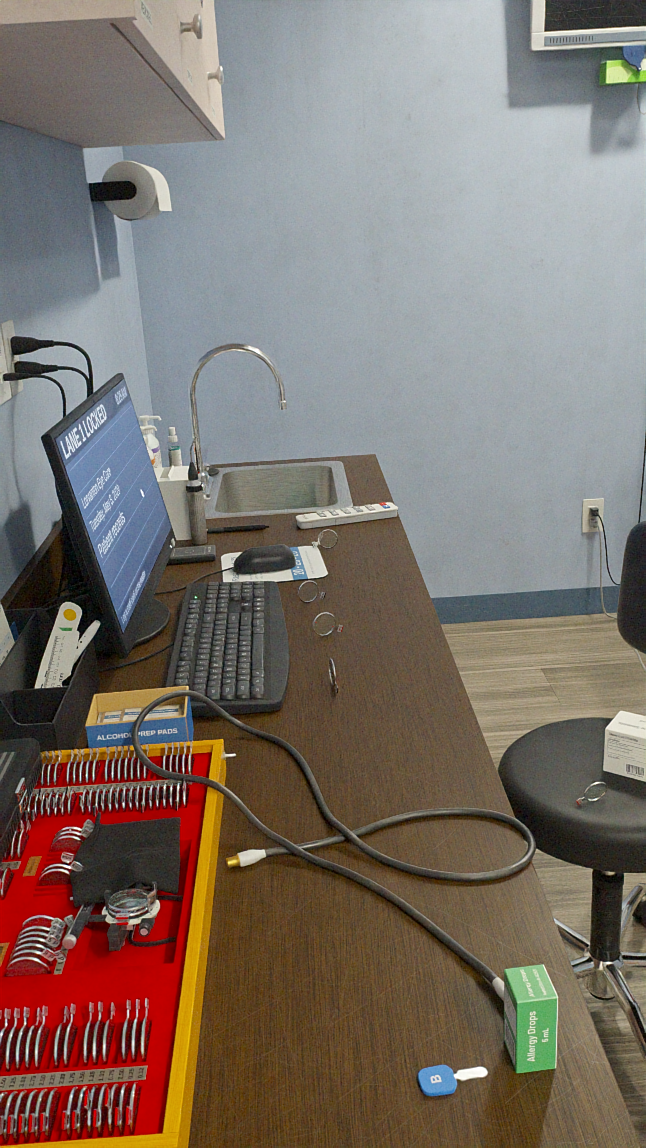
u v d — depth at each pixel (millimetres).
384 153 2950
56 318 1955
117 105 1516
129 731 1158
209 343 3113
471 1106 710
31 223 1810
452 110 2918
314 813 1066
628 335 3155
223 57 2848
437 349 3146
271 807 1081
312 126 2918
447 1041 766
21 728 1133
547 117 2934
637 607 1745
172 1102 679
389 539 1927
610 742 1561
